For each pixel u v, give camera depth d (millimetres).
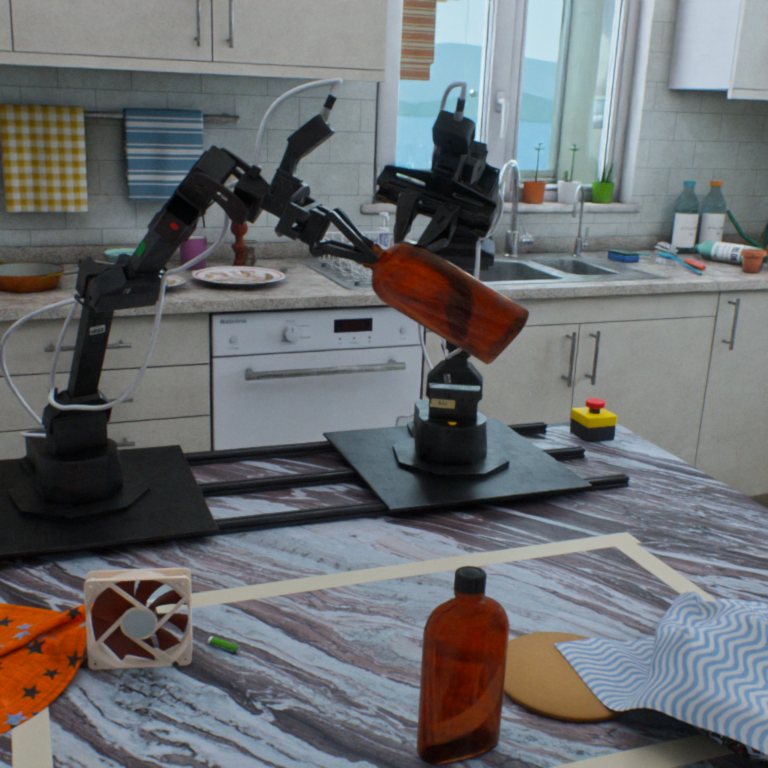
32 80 2645
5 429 2320
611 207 3424
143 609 1121
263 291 2516
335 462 1809
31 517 1468
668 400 3041
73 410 1480
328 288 2590
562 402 2894
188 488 1598
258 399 2533
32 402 2325
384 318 2593
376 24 2613
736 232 3672
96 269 1307
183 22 2434
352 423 2655
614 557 1472
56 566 1375
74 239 2806
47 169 2653
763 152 3609
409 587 1356
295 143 1063
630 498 1697
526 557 1460
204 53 2474
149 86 2759
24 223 2744
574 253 3288
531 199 3311
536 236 3361
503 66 3192
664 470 1835
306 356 2547
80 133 2658
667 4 3283
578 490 1710
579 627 1270
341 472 1708
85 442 1525
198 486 1608
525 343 2786
